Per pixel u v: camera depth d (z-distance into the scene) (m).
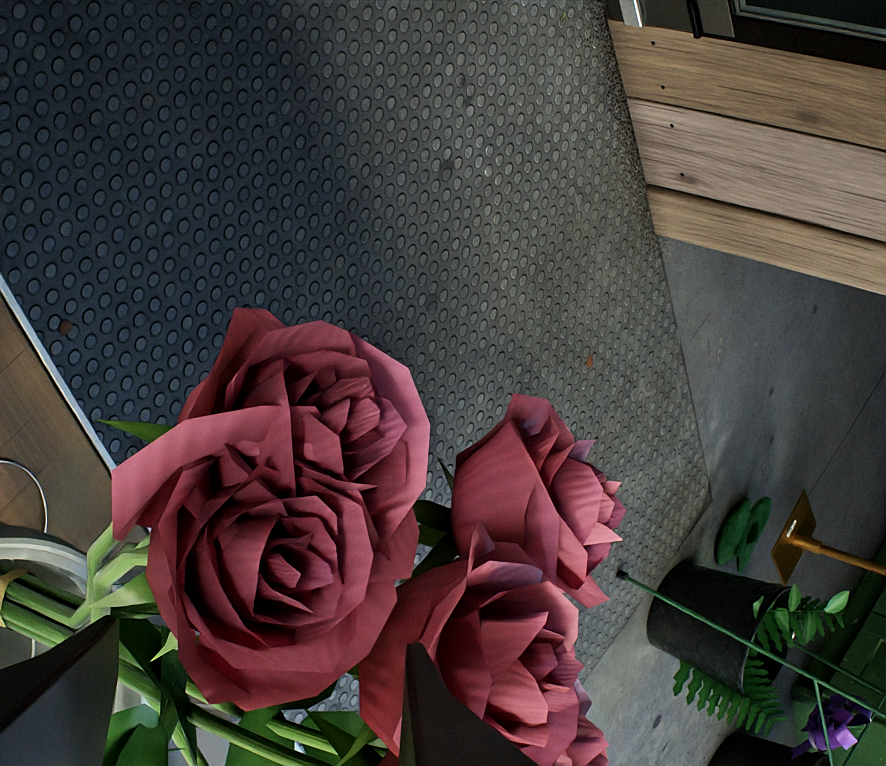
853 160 2.245
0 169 1.523
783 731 4.142
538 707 0.280
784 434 3.467
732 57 2.252
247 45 1.761
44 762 0.208
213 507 0.245
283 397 0.252
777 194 2.415
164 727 0.339
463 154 2.165
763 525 3.341
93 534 0.581
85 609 0.359
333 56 1.887
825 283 3.423
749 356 3.178
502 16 2.145
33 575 0.405
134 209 1.694
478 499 0.341
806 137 2.277
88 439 0.570
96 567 0.331
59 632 0.380
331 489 0.260
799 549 3.764
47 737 0.209
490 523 0.337
